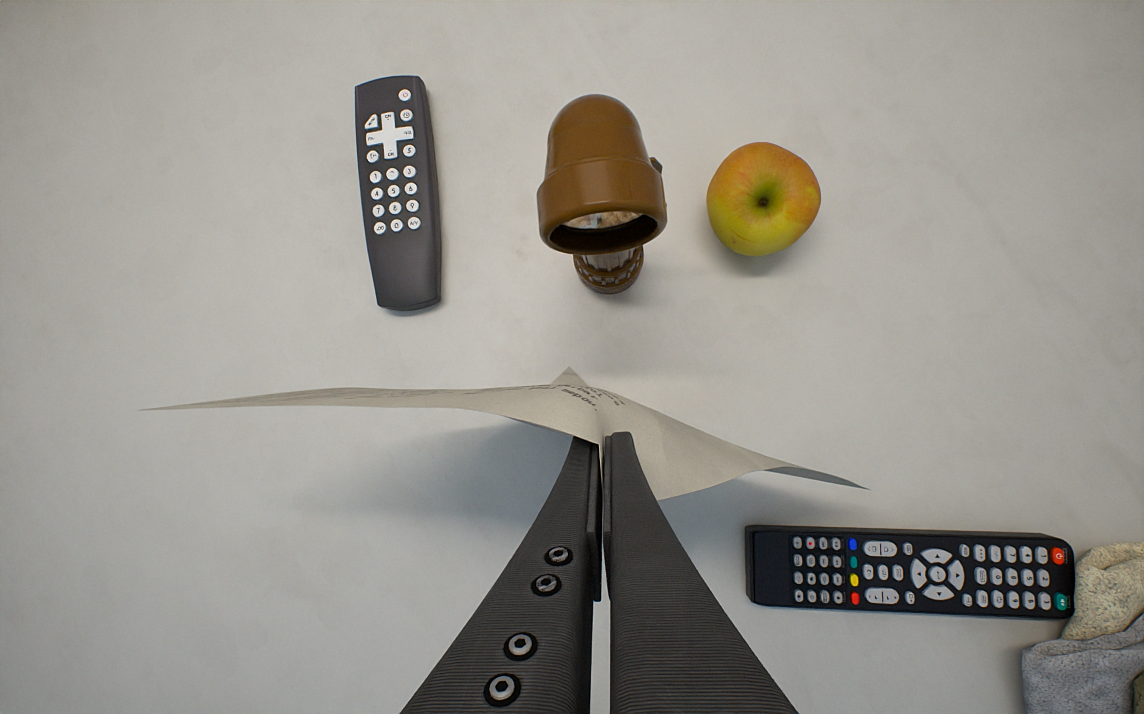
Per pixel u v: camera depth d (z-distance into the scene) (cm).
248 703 41.5
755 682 5.3
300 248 44.4
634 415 12.0
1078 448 37.1
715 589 38.8
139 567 43.4
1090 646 32.8
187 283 45.2
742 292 40.4
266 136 45.6
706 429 39.8
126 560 43.6
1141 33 39.1
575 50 43.5
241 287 44.7
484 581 40.5
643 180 21.2
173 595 42.9
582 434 9.5
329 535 42.0
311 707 41.0
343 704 40.8
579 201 20.8
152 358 44.9
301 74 45.8
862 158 40.4
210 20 47.2
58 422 45.3
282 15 46.5
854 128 40.6
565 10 43.8
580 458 9.5
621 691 5.4
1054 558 34.7
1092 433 37.1
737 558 38.8
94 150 47.3
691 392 40.1
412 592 41.0
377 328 43.1
